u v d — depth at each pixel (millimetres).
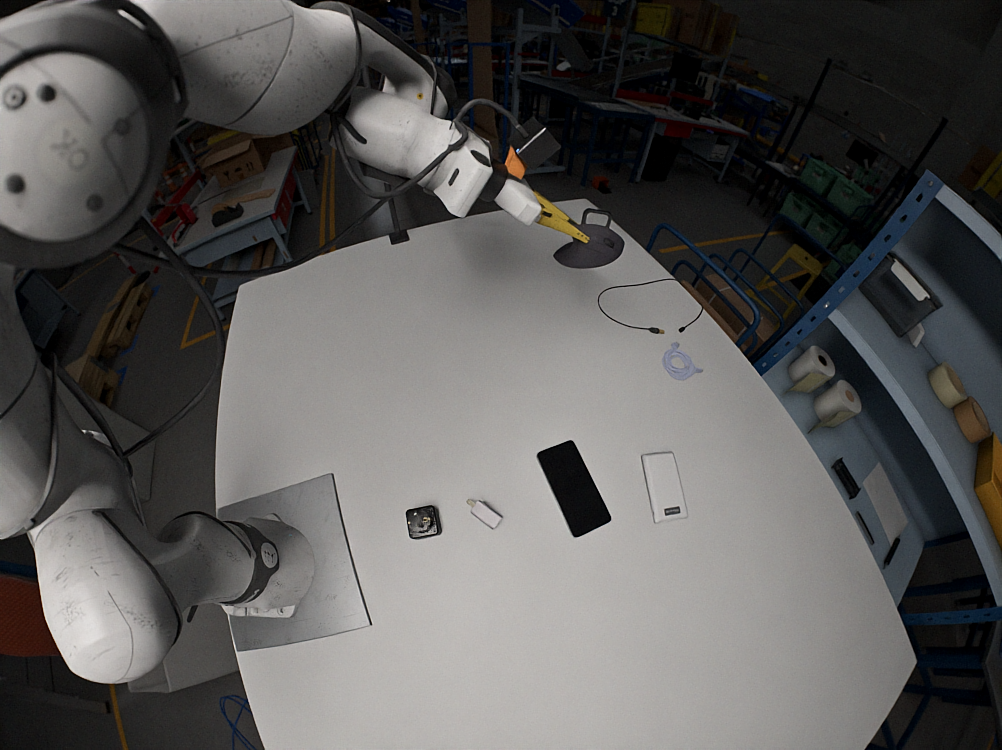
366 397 606
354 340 685
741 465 540
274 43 109
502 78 2276
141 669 89
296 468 514
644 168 3300
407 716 301
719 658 341
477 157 285
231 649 755
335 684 316
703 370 671
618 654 364
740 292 794
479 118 2763
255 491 479
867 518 515
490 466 540
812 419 695
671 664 346
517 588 427
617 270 857
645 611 401
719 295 1119
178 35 63
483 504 470
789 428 586
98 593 89
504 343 692
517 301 766
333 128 224
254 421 559
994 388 261
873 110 3204
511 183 347
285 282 801
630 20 2079
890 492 545
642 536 472
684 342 716
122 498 156
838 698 239
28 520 54
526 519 490
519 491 517
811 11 2984
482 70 2198
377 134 257
